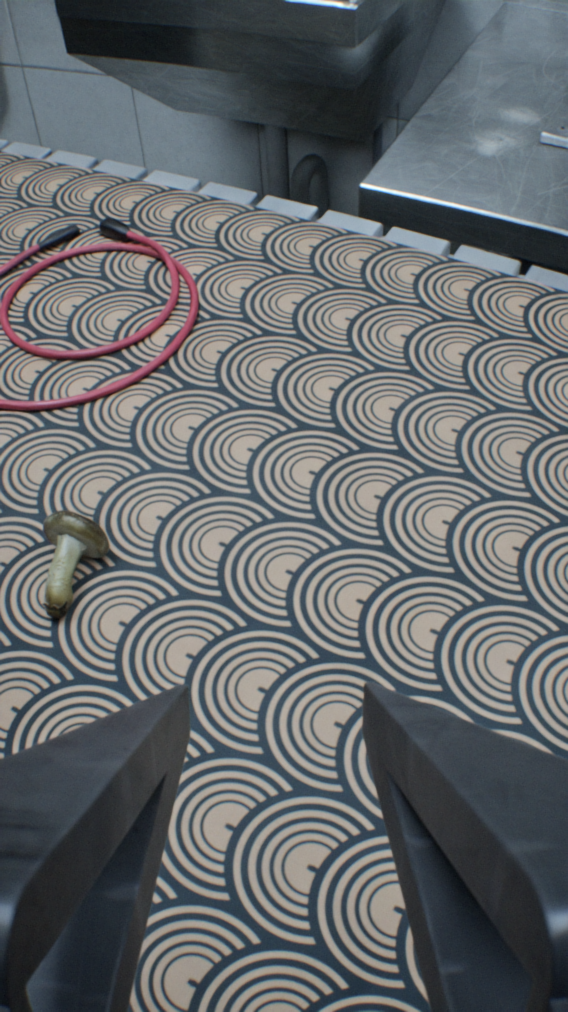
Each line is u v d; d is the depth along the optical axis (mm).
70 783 92
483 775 94
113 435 553
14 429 561
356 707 428
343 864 378
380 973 346
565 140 799
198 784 405
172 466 534
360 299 630
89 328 623
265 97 1036
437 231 771
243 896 370
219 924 362
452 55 1182
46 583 463
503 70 927
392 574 477
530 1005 68
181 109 1208
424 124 843
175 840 388
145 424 558
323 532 498
